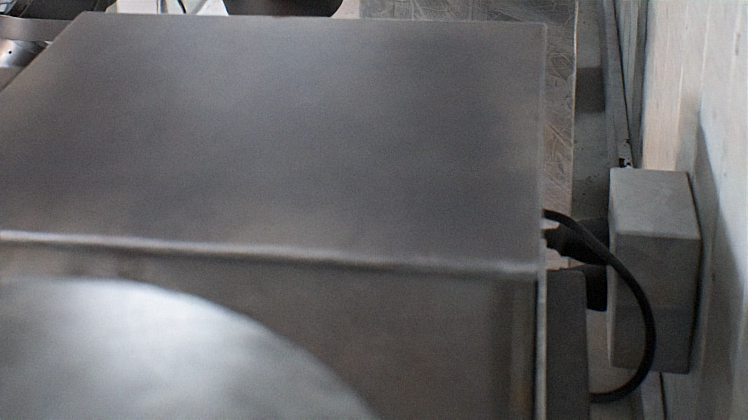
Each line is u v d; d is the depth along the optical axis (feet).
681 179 2.141
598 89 4.544
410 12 2.928
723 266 1.765
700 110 2.047
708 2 1.973
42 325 0.822
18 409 0.722
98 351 0.787
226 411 0.726
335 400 0.745
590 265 2.216
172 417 0.717
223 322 0.826
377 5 4.287
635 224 2.012
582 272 2.196
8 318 0.835
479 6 2.881
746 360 1.565
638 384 1.981
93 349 0.789
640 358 2.130
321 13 3.233
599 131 4.229
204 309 0.843
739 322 1.621
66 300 0.857
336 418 0.728
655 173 2.165
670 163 2.522
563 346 1.844
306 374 0.770
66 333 0.810
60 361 0.775
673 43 2.504
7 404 0.728
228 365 0.774
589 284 2.168
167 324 0.821
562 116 2.998
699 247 1.984
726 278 1.736
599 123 4.285
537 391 1.663
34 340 0.802
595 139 4.175
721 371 1.781
